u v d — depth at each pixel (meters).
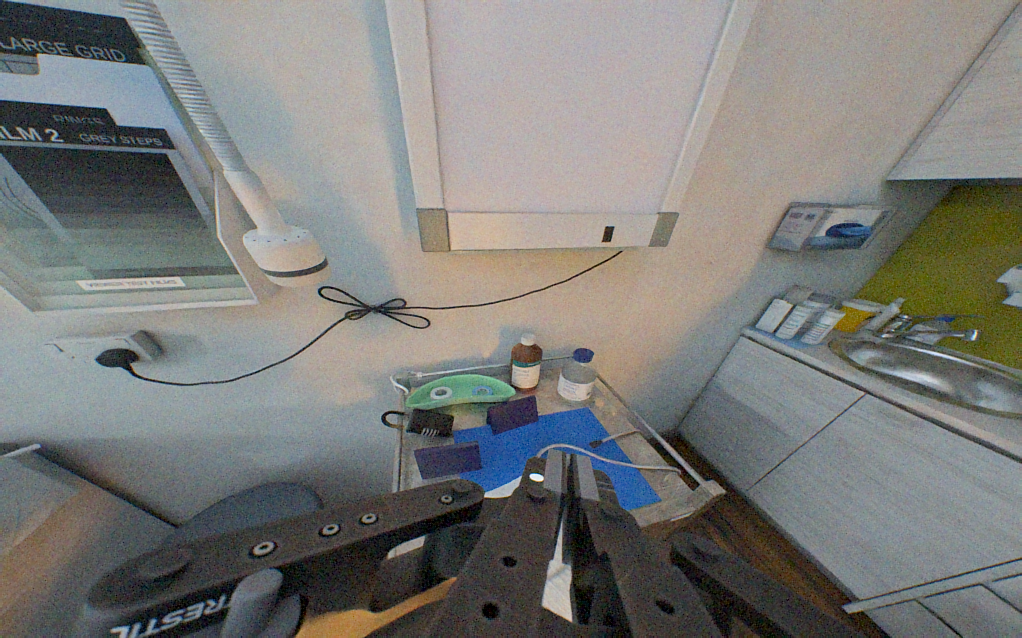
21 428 0.584
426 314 0.672
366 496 1.081
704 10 0.384
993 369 0.831
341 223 0.512
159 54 0.220
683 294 0.864
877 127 0.687
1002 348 0.852
